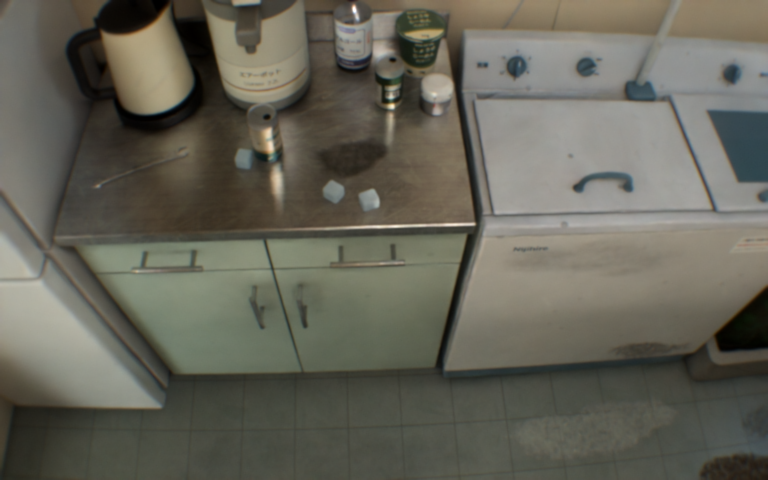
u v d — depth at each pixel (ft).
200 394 5.630
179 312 4.361
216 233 3.334
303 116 3.799
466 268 4.161
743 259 4.041
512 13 4.119
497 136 3.845
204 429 5.451
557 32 3.982
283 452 5.373
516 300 4.335
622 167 3.749
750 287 4.450
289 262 3.833
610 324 4.837
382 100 3.745
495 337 4.892
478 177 3.707
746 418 5.607
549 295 4.302
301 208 3.426
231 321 4.525
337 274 3.996
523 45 3.940
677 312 4.740
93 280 4.017
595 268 4.002
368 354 5.210
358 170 3.577
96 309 4.088
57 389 4.901
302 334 4.784
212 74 3.991
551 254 3.806
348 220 3.392
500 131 3.869
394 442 5.460
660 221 3.578
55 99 3.476
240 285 4.056
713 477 5.294
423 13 3.832
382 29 4.133
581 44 3.952
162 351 4.974
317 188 3.503
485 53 3.961
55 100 3.477
